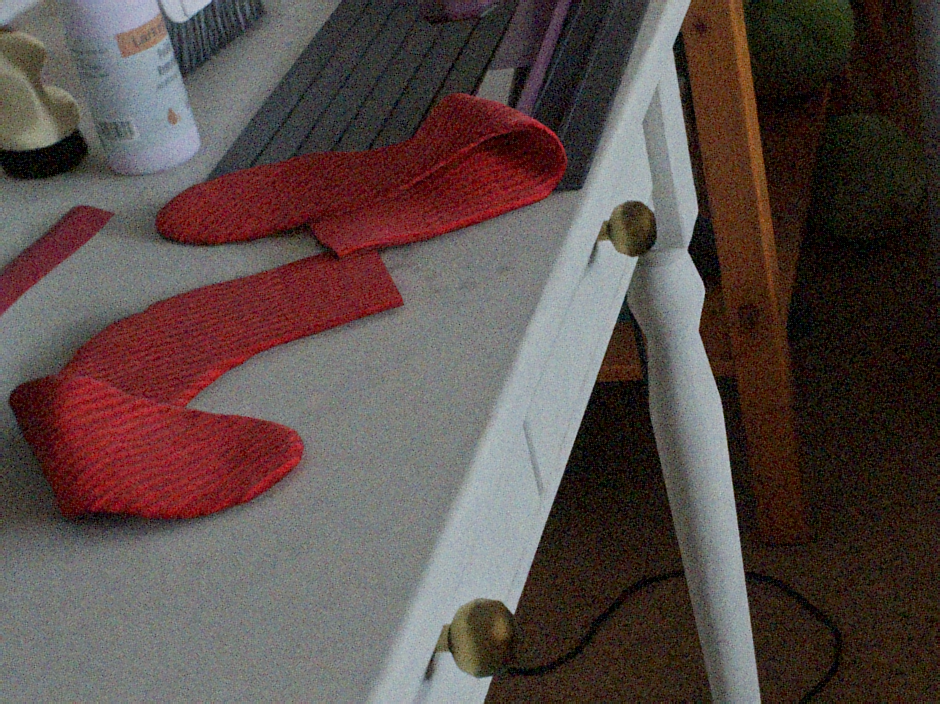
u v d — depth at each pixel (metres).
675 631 1.708
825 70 2.129
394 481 0.619
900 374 2.027
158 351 0.723
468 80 0.929
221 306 0.747
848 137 2.221
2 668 0.565
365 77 0.959
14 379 0.734
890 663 1.617
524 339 0.690
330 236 0.786
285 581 0.579
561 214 0.779
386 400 0.668
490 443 0.634
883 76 2.609
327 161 0.849
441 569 0.577
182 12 1.004
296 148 0.886
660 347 1.151
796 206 1.950
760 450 1.734
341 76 0.963
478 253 0.760
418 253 0.770
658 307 1.125
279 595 0.573
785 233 1.900
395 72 0.958
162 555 0.605
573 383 0.875
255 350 0.714
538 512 0.813
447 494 0.606
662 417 1.174
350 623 0.554
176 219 0.831
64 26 0.868
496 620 0.639
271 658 0.546
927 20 1.632
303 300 0.740
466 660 0.638
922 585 1.703
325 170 0.840
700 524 1.215
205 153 0.913
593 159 0.823
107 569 0.603
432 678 0.662
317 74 0.975
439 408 0.656
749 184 1.580
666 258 1.112
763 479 1.752
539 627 1.749
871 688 1.594
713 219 1.607
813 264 2.284
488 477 0.629
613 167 0.833
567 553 1.845
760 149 1.599
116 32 0.862
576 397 0.880
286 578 0.581
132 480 0.626
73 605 0.588
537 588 1.803
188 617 0.572
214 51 1.037
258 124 0.927
